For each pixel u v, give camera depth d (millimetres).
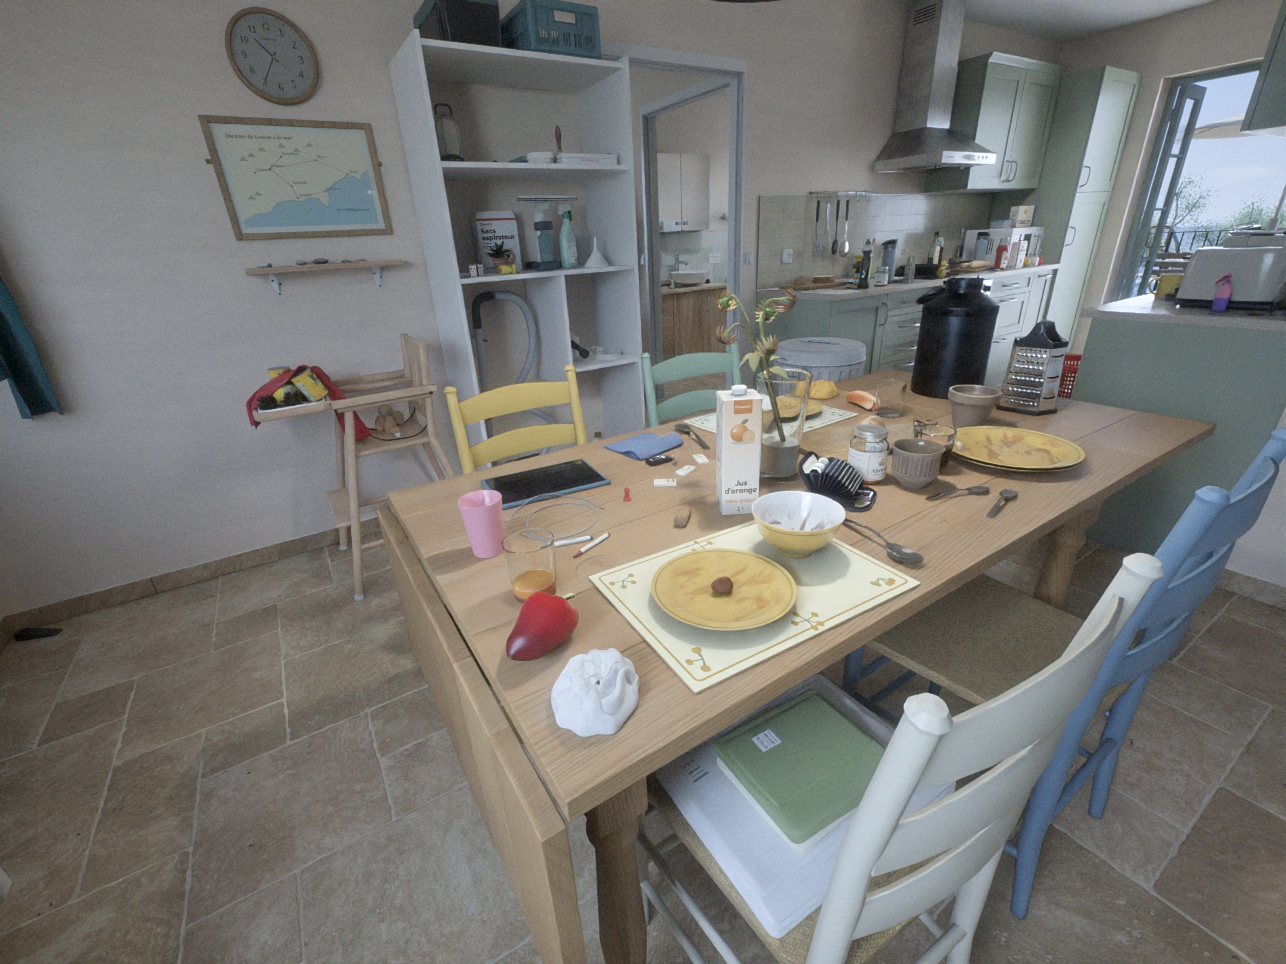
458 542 1007
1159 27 3973
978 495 1072
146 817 1379
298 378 1963
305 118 2107
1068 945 1039
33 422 1970
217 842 1310
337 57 2102
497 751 623
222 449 2294
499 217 2493
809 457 1123
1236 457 1897
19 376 1913
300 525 2544
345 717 1645
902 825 496
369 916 1146
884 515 1017
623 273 2642
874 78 3523
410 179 2331
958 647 1147
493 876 1206
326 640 1981
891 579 823
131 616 2180
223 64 1945
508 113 2471
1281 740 1413
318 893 1193
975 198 4447
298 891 1200
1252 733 1437
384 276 2412
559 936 588
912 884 562
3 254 1811
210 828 1343
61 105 1778
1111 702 993
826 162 3528
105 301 1972
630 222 2490
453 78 2266
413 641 1289
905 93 3615
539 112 2538
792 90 3225
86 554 2165
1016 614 1232
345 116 2169
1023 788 565
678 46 2786
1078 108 3984
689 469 1246
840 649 717
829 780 797
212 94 1953
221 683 1806
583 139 2637
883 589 802
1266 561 1879
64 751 1582
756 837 770
